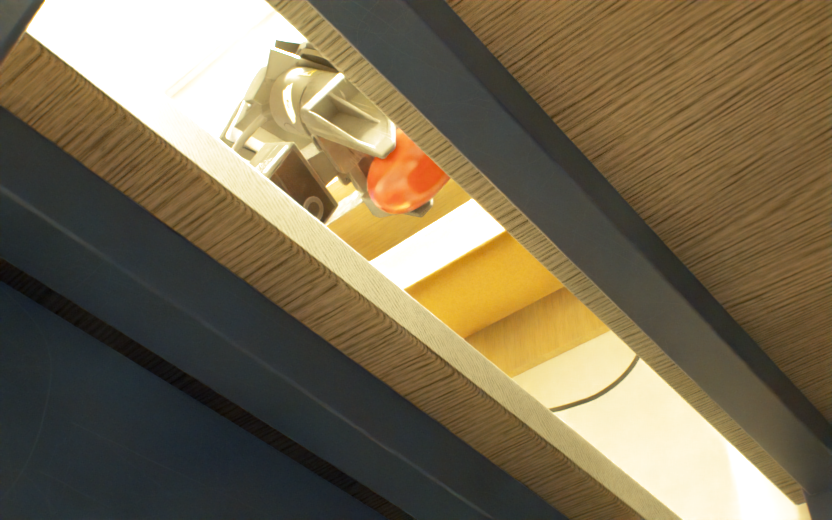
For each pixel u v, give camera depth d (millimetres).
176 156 398
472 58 442
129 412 418
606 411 966
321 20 461
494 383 521
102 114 383
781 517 771
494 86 448
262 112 771
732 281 579
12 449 366
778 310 596
